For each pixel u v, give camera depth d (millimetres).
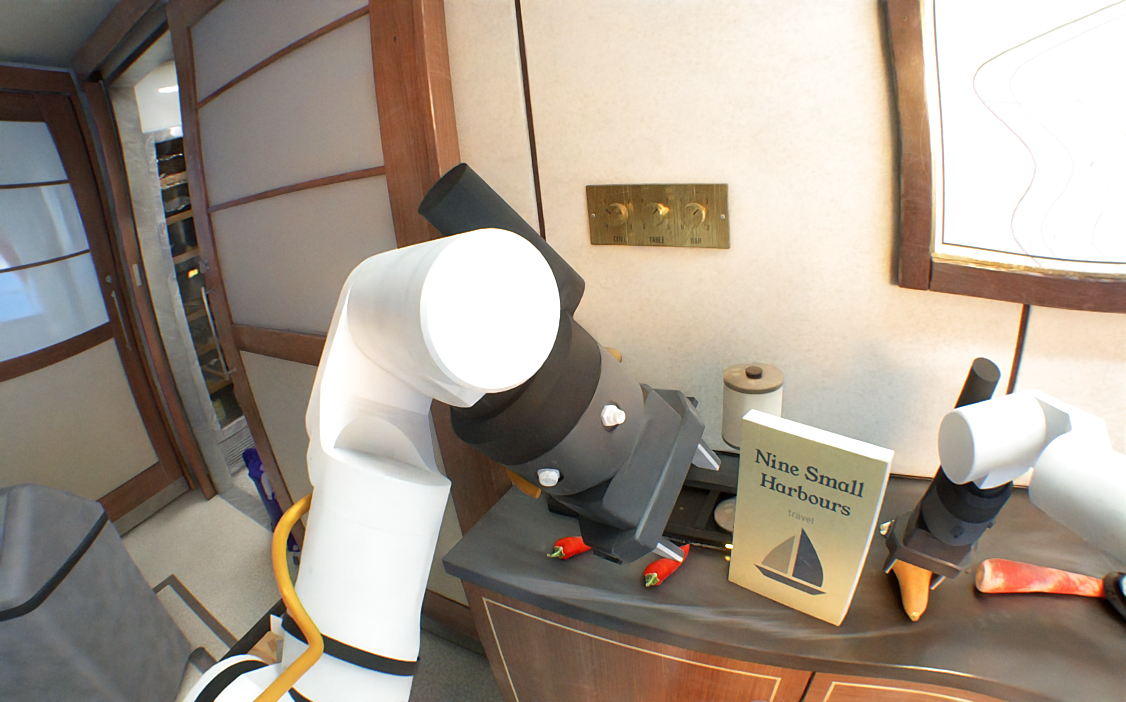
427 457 284
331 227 1117
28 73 1441
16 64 1457
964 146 511
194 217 1325
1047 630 420
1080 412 306
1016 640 419
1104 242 458
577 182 812
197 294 2662
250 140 1091
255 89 1022
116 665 1010
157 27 1222
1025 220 500
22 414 1547
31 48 1372
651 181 759
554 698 780
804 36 573
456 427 289
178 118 1909
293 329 1260
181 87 1158
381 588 220
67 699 938
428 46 771
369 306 241
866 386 720
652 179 757
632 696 679
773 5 573
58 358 1648
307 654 189
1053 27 411
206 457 2218
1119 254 455
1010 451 338
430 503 237
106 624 1019
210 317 1389
